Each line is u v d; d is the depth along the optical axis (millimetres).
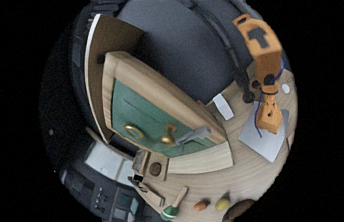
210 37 168
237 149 142
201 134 143
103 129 405
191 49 220
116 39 120
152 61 274
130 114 164
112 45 126
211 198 81
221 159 158
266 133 65
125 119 183
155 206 153
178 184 219
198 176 190
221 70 240
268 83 51
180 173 253
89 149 1000
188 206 95
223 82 269
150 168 367
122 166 2201
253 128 116
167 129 170
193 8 56
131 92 127
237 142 157
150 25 171
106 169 1653
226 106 205
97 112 251
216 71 249
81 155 711
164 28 178
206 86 302
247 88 156
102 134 434
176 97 120
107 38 91
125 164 2362
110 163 1956
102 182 670
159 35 200
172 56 251
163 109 137
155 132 193
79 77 316
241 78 141
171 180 265
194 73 279
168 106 130
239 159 115
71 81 421
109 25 62
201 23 138
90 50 72
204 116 153
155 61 273
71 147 566
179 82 317
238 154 129
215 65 235
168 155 339
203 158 218
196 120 141
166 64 276
